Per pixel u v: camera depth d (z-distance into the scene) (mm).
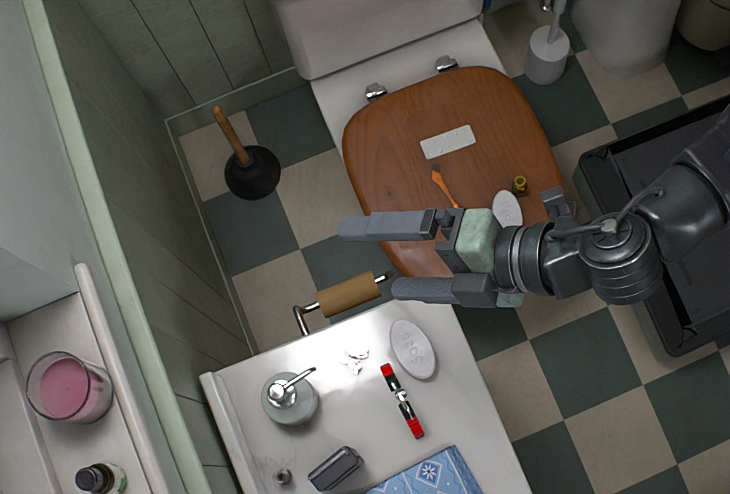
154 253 1462
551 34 2159
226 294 2109
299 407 1326
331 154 2337
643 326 2118
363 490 1384
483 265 900
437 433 1395
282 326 2255
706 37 2254
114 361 993
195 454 1112
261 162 2257
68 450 974
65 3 1517
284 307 2264
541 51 2213
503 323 2227
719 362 2177
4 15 1132
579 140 2309
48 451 975
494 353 2213
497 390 2195
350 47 1846
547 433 2167
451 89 1873
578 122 2319
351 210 2304
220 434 1386
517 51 2367
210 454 1260
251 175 2251
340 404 1412
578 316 2220
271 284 2277
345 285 1583
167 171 1963
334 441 1401
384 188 1838
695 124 2020
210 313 1774
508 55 2366
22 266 878
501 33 2380
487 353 2214
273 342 2248
